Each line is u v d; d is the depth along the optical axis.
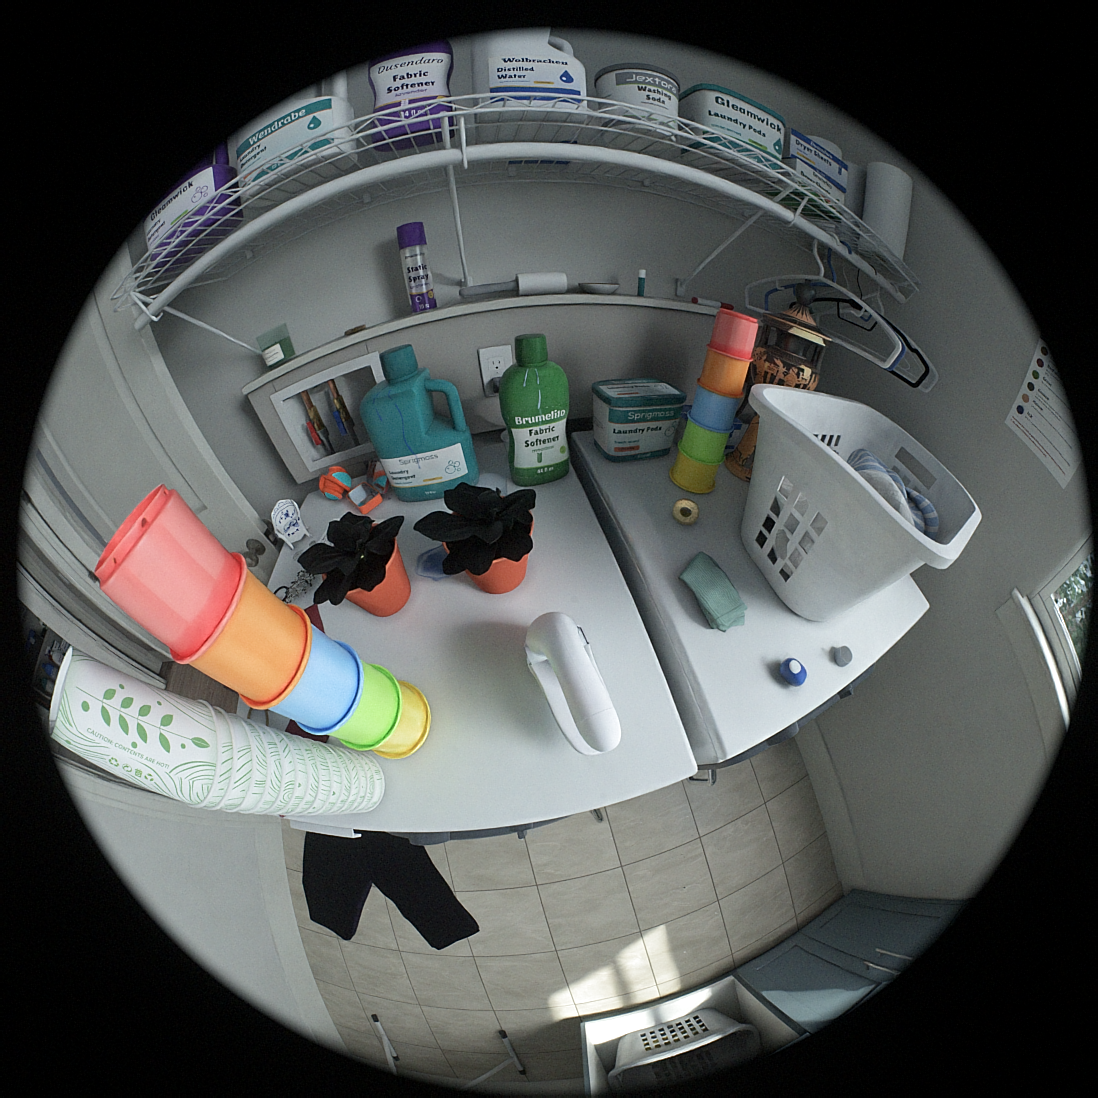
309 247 0.281
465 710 0.330
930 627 0.435
